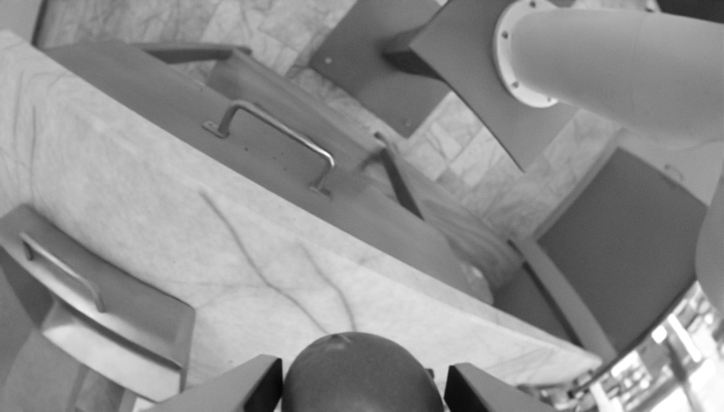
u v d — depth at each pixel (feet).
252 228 0.445
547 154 3.414
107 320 0.350
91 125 0.285
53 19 1.152
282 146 0.816
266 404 0.201
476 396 0.195
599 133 3.248
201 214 0.417
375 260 0.590
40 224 0.323
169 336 0.437
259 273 0.507
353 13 2.236
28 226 0.286
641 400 14.352
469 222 3.204
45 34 1.205
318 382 0.207
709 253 0.201
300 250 0.483
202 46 1.348
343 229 0.678
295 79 2.607
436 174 3.448
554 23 0.462
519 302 3.814
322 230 0.542
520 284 3.964
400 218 1.024
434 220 3.124
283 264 0.499
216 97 0.765
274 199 0.510
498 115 0.836
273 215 0.471
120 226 0.406
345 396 0.194
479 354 0.861
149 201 0.388
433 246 1.034
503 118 0.843
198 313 0.571
